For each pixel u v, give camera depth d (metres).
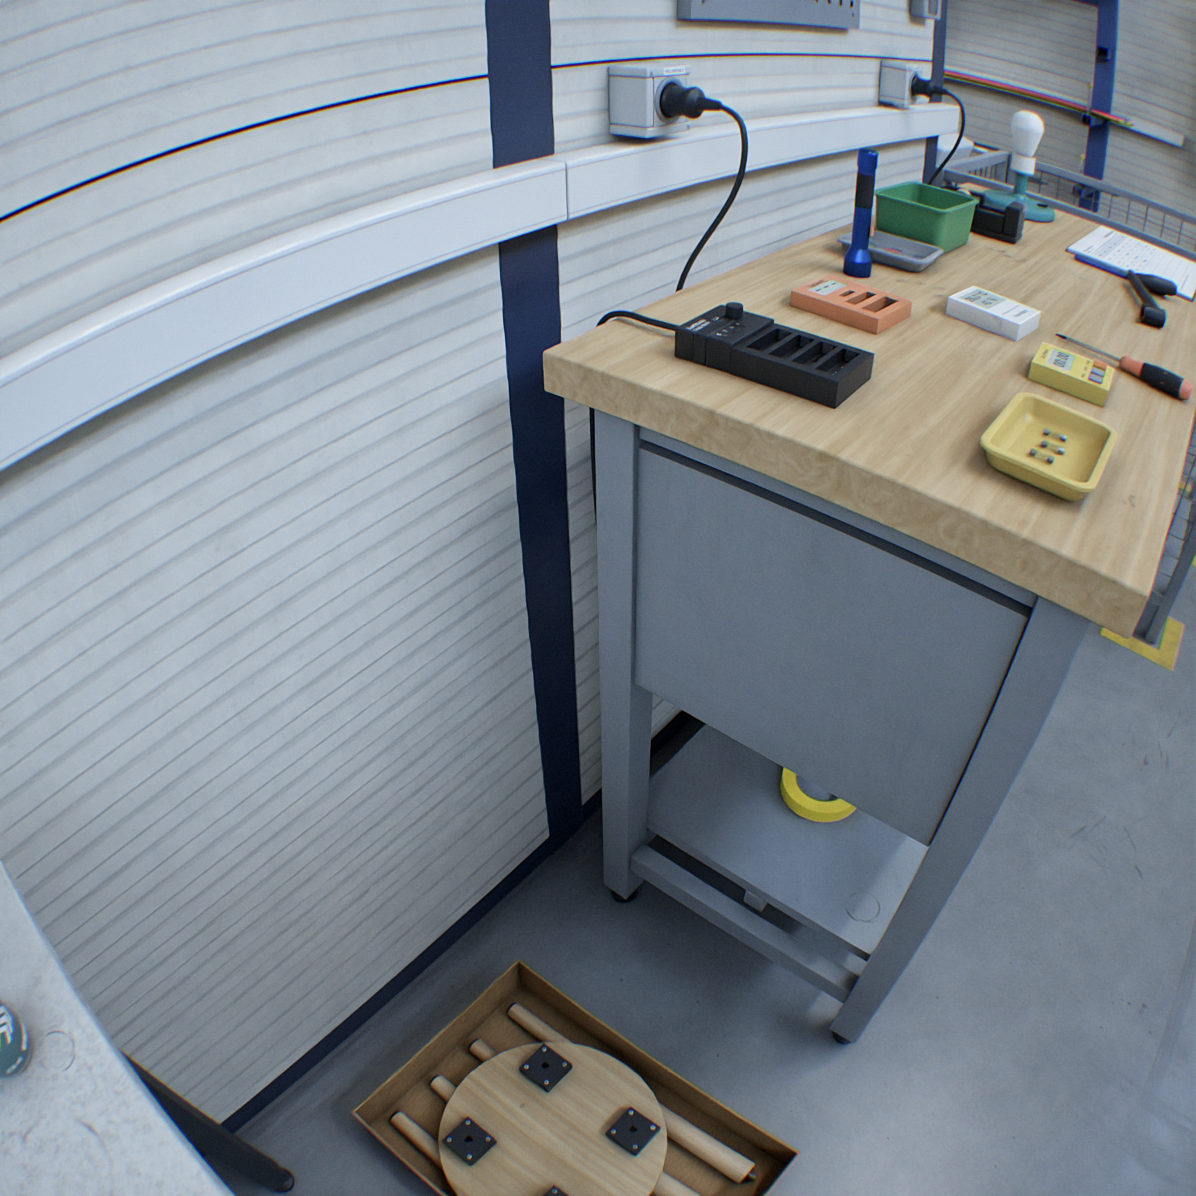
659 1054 1.113
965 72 2.783
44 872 0.608
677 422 0.670
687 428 0.667
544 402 0.885
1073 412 0.608
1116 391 0.695
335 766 0.869
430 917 1.156
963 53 2.760
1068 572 0.505
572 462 0.970
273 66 0.479
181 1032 0.825
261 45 0.462
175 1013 0.806
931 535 0.568
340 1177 0.956
